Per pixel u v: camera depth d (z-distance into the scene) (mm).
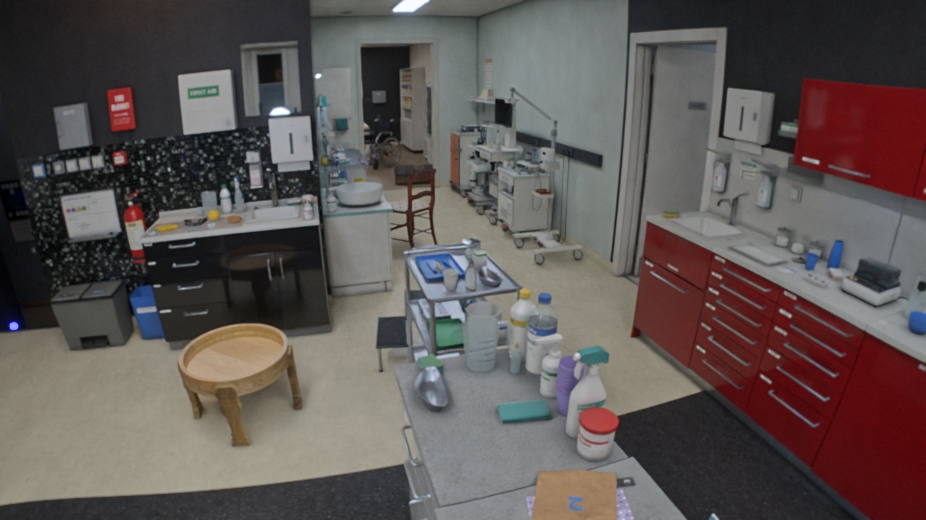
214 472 2130
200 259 2969
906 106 1503
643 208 4191
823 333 1848
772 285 2132
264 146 3309
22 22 2480
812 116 1961
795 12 2214
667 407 2623
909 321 1530
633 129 3936
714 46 3941
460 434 1240
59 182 2912
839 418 1758
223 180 3303
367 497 2057
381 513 1972
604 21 4051
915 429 1417
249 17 2969
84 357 2995
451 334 2296
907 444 1444
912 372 1430
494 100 6388
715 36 2842
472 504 993
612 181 4324
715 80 2926
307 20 3092
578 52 4561
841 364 1754
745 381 2341
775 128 2532
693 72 3799
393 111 12691
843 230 2165
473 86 7488
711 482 2054
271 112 3241
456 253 2567
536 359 1432
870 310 1724
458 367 1538
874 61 1840
